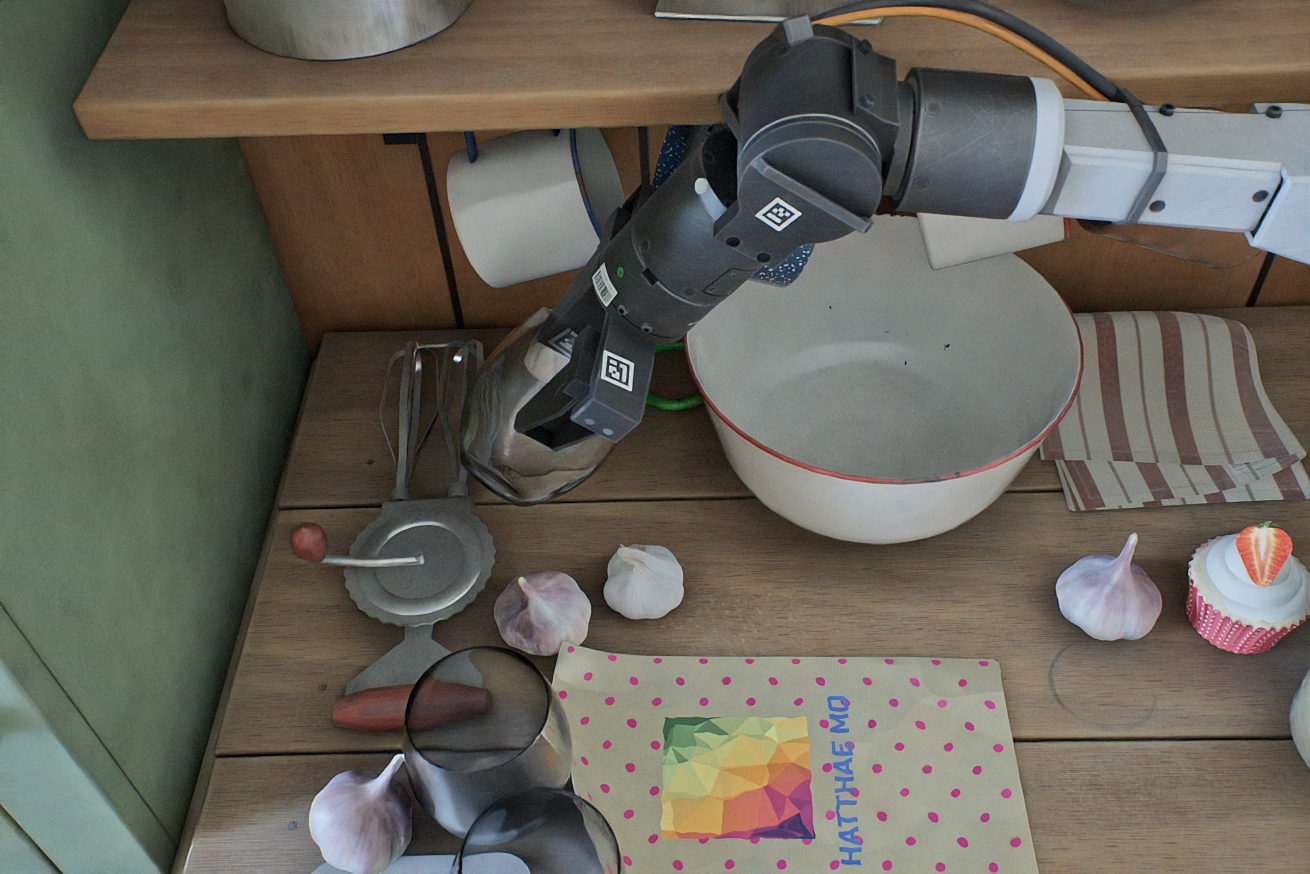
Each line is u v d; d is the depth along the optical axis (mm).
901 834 682
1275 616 720
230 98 582
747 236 519
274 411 909
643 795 703
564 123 587
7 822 662
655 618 785
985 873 666
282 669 770
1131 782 701
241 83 590
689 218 536
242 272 852
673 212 542
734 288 568
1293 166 499
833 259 872
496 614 762
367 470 878
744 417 866
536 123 587
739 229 516
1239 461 844
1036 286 809
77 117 587
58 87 613
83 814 655
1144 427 872
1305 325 944
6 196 564
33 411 581
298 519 850
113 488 657
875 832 683
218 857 690
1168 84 574
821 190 496
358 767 723
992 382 859
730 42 601
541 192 682
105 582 646
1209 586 737
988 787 700
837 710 734
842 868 670
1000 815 688
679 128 738
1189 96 578
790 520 782
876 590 794
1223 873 665
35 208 588
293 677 766
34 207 587
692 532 831
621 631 780
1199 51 580
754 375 881
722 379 850
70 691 609
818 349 903
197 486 767
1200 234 692
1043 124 492
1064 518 828
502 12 627
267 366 897
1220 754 711
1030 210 510
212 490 790
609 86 579
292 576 818
